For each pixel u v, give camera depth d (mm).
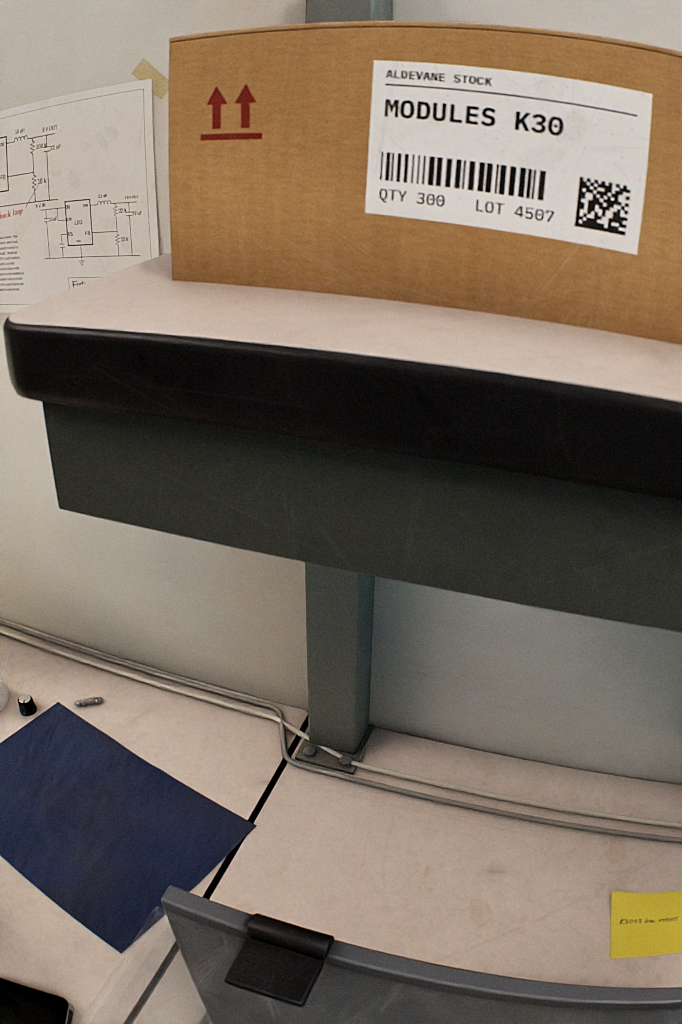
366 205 273
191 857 629
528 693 719
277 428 246
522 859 635
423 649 735
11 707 785
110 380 258
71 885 583
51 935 529
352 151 265
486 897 598
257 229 293
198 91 274
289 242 291
